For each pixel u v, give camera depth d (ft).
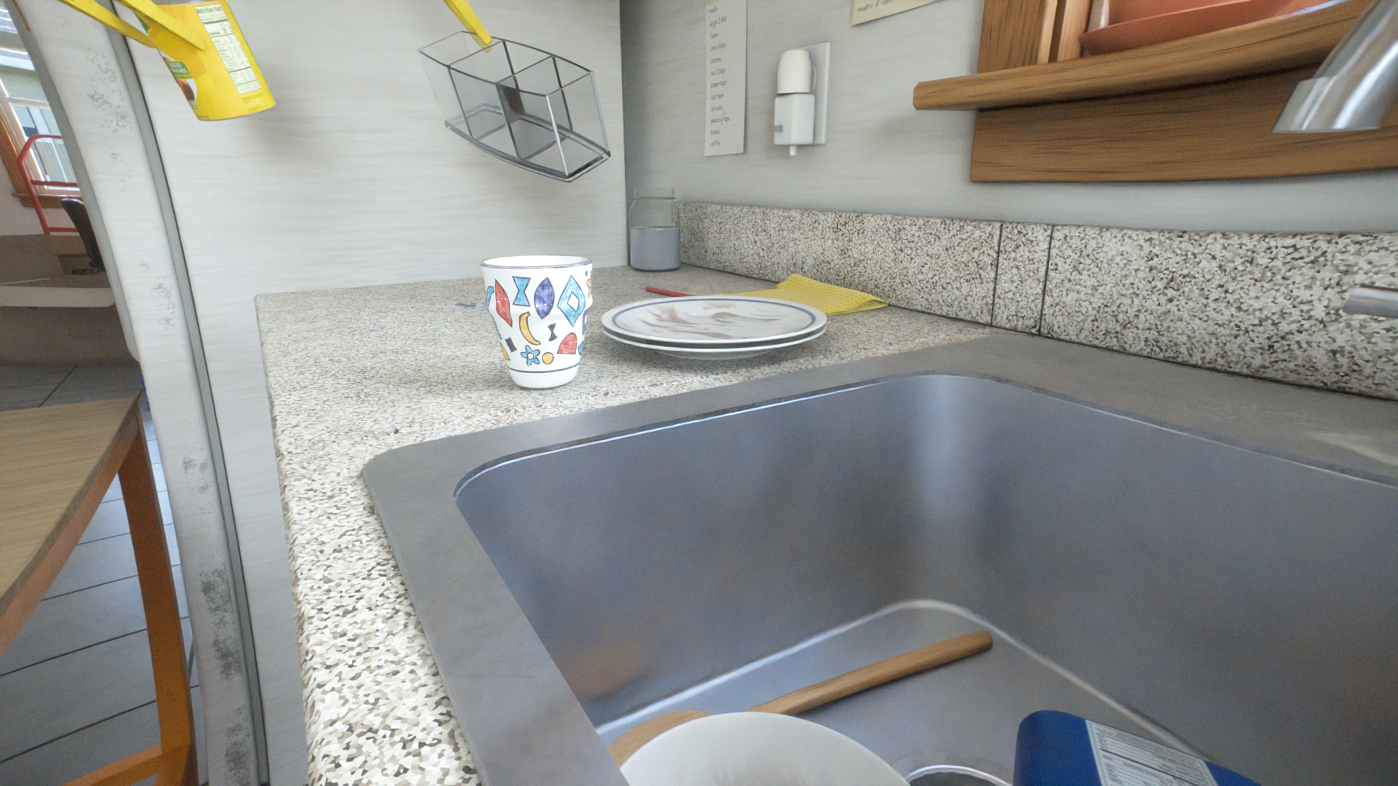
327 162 3.466
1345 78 1.010
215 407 3.470
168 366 3.342
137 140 3.140
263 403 3.553
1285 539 1.346
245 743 3.875
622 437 1.454
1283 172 1.715
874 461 1.825
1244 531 1.389
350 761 0.682
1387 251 1.607
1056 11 2.122
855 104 2.820
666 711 1.595
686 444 1.534
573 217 4.116
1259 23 1.558
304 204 3.457
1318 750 1.378
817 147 3.034
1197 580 1.461
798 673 1.706
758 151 3.381
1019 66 2.175
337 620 0.886
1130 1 1.772
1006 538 1.806
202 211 3.278
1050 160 2.136
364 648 0.833
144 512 3.907
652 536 1.531
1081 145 2.056
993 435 1.805
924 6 2.495
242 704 3.823
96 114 3.071
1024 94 1.954
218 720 3.787
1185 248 1.860
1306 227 1.735
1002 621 1.843
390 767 0.673
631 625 1.544
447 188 3.751
